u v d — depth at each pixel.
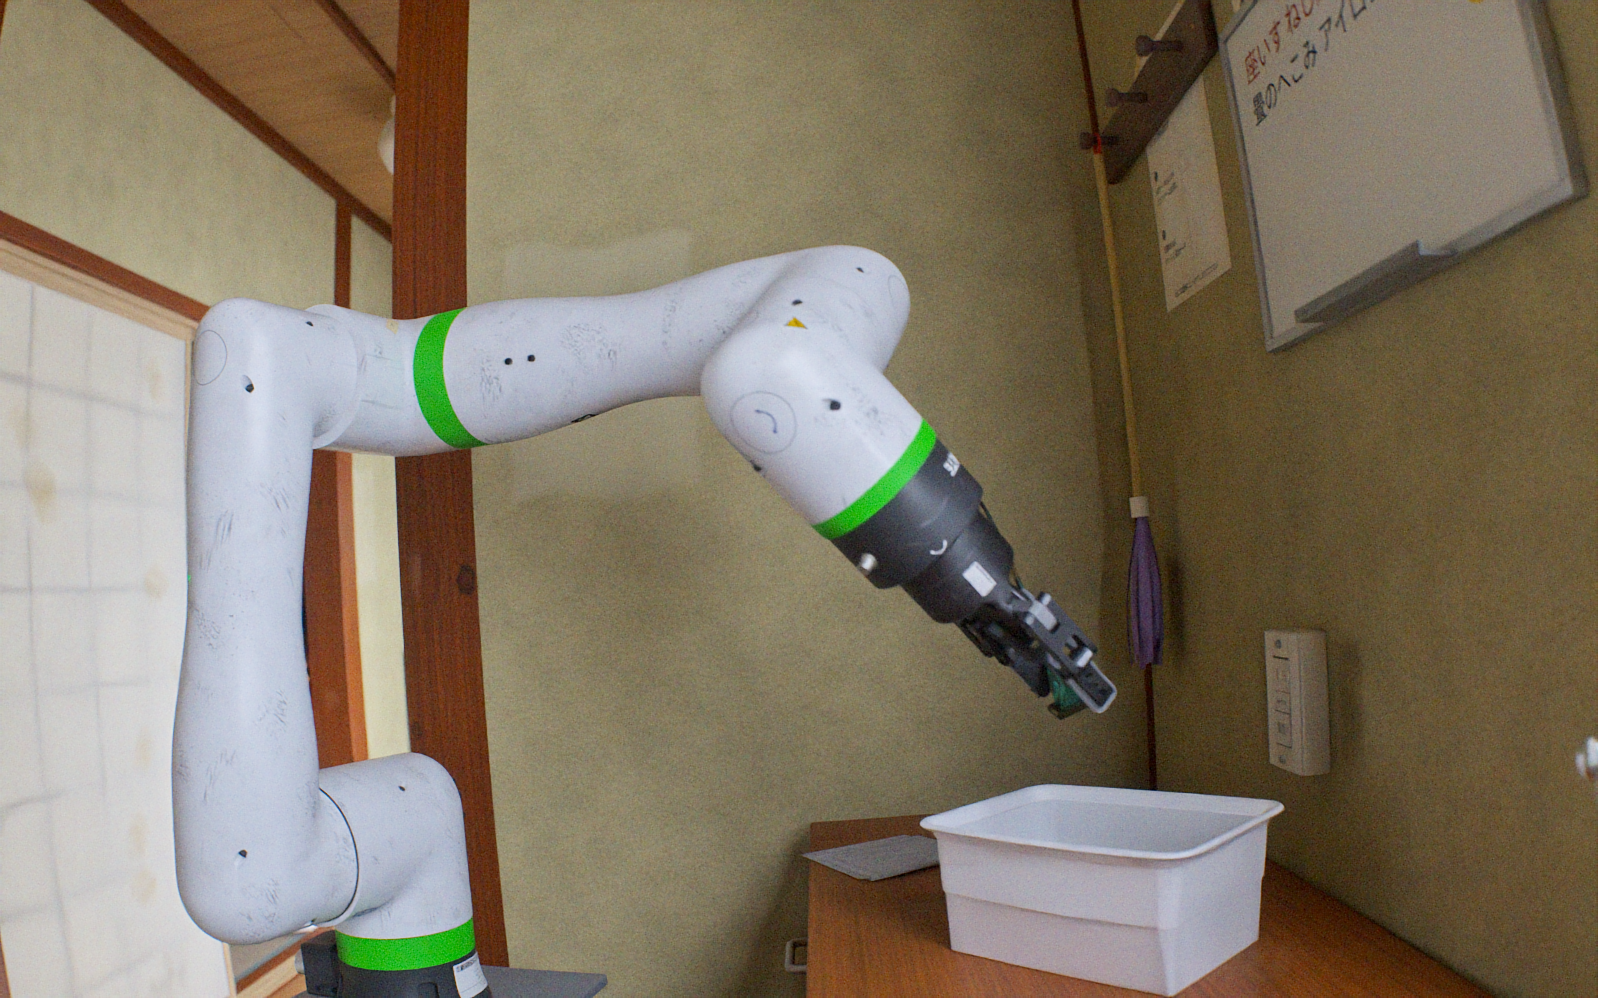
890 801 1.402
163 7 2.216
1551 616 0.554
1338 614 0.848
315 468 3.468
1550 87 0.489
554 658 1.426
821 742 1.409
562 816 1.413
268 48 2.508
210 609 0.804
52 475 2.028
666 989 1.394
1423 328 0.683
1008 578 0.754
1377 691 0.781
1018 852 0.768
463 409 0.932
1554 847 0.544
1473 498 0.637
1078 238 1.440
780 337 0.702
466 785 1.417
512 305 0.932
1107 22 1.334
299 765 0.830
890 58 1.464
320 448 0.918
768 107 1.464
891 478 0.715
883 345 0.783
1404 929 0.725
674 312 0.856
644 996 1.395
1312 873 0.899
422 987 0.953
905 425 0.726
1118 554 1.413
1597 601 0.509
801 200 1.454
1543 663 0.562
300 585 0.861
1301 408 0.899
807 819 1.404
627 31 1.478
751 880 1.401
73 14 2.003
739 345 0.703
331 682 3.423
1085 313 1.433
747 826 1.405
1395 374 0.729
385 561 3.857
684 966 1.396
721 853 1.404
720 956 1.395
